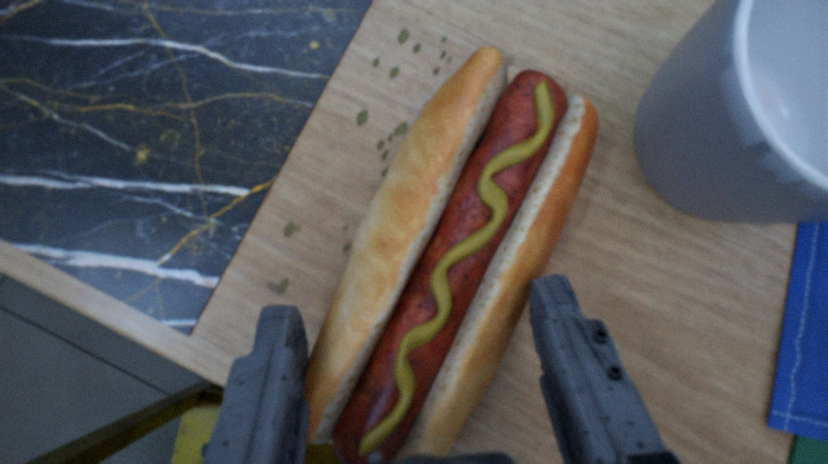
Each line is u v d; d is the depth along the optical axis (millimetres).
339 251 226
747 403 226
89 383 1083
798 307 228
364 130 232
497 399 223
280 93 231
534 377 224
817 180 149
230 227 224
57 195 223
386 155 231
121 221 223
